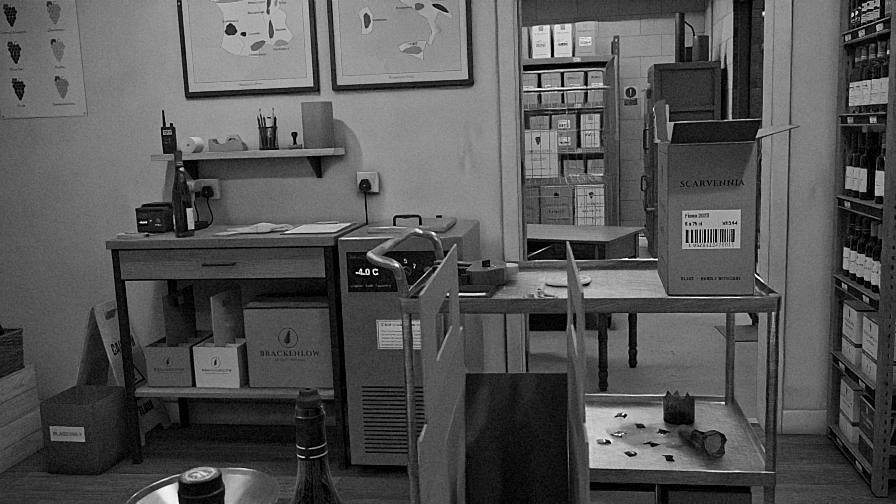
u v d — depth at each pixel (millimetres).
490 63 3365
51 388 3898
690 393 3963
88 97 3642
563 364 4526
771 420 1681
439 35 3365
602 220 6715
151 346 3393
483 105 3395
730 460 1813
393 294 3000
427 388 474
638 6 8924
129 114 3627
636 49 8997
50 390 3900
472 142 3426
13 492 3112
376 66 3423
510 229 3444
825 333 3338
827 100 3199
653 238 7853
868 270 2920
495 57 3358
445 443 557
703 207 1745
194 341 3508
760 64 7244
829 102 3200
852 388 3095
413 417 1797
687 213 1752
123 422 3399
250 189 3599
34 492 3105
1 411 3309
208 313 3720
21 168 3743
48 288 3818
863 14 2917
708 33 8578
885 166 2683
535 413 710
